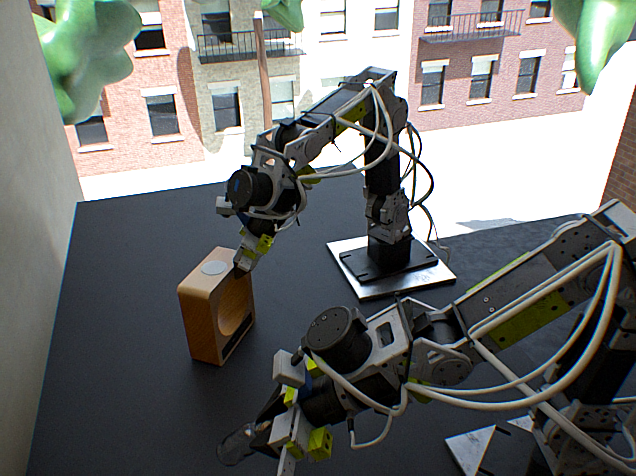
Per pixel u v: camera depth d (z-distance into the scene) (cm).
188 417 90.2
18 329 114.5
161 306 116.0
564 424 50.0
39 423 89.9
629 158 588.8
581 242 57.6
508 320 54.7
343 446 84.6
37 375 121.5
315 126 95.2
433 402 91.7
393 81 98.4
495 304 57.4
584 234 57.1
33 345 122.4
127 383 97.1
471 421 88.2
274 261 130.0
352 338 56.9
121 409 92.0
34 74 169.1
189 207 155.1
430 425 87.7
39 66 178.0
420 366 57.2
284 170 85.0
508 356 100.7
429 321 60.1
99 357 103.0
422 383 62.0
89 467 82.4
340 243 134.2
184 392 94.9
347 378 58.1
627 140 587.3
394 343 57.6
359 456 83.0
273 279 123.6
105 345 105.9
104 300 118.3
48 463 83.2
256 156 88.7
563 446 66.8
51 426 89.3
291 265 128.4
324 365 56.7
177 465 82.4
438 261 125.8
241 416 90.1
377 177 111.7
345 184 165.9
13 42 150.9
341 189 162.9
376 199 116.2
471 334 55.6
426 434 86.2
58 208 169.5
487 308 57.8
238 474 80.8
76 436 87.4
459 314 59.0
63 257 164.9
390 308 61.8
